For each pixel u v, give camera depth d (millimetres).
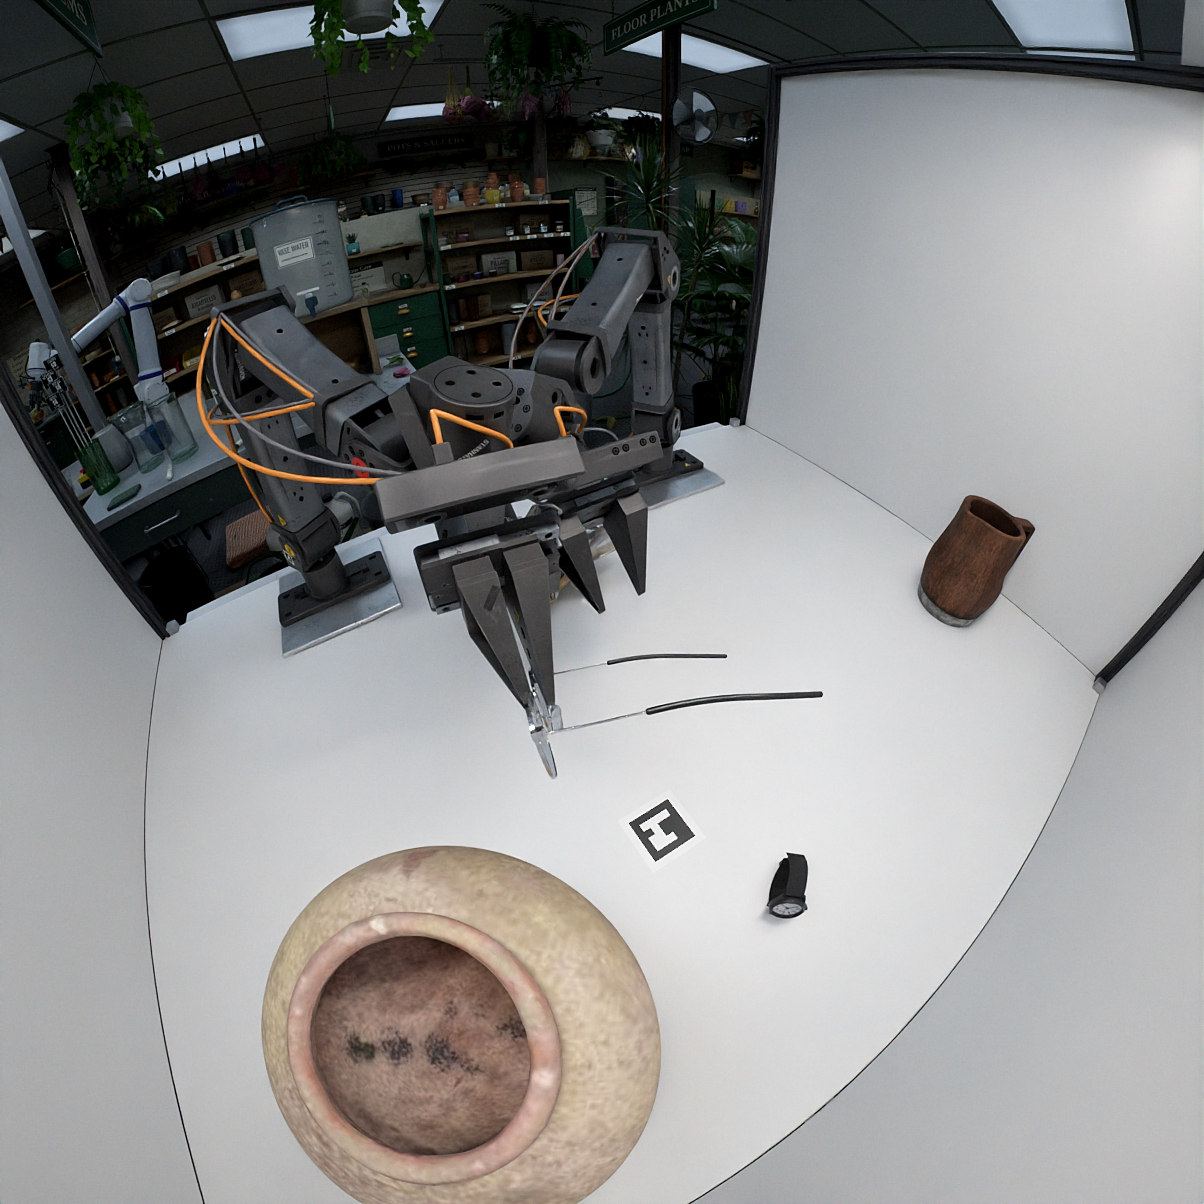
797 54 1677
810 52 1604
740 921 353
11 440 278
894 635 584
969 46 952
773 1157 187
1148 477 350
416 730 501
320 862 383
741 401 1008
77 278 2363
